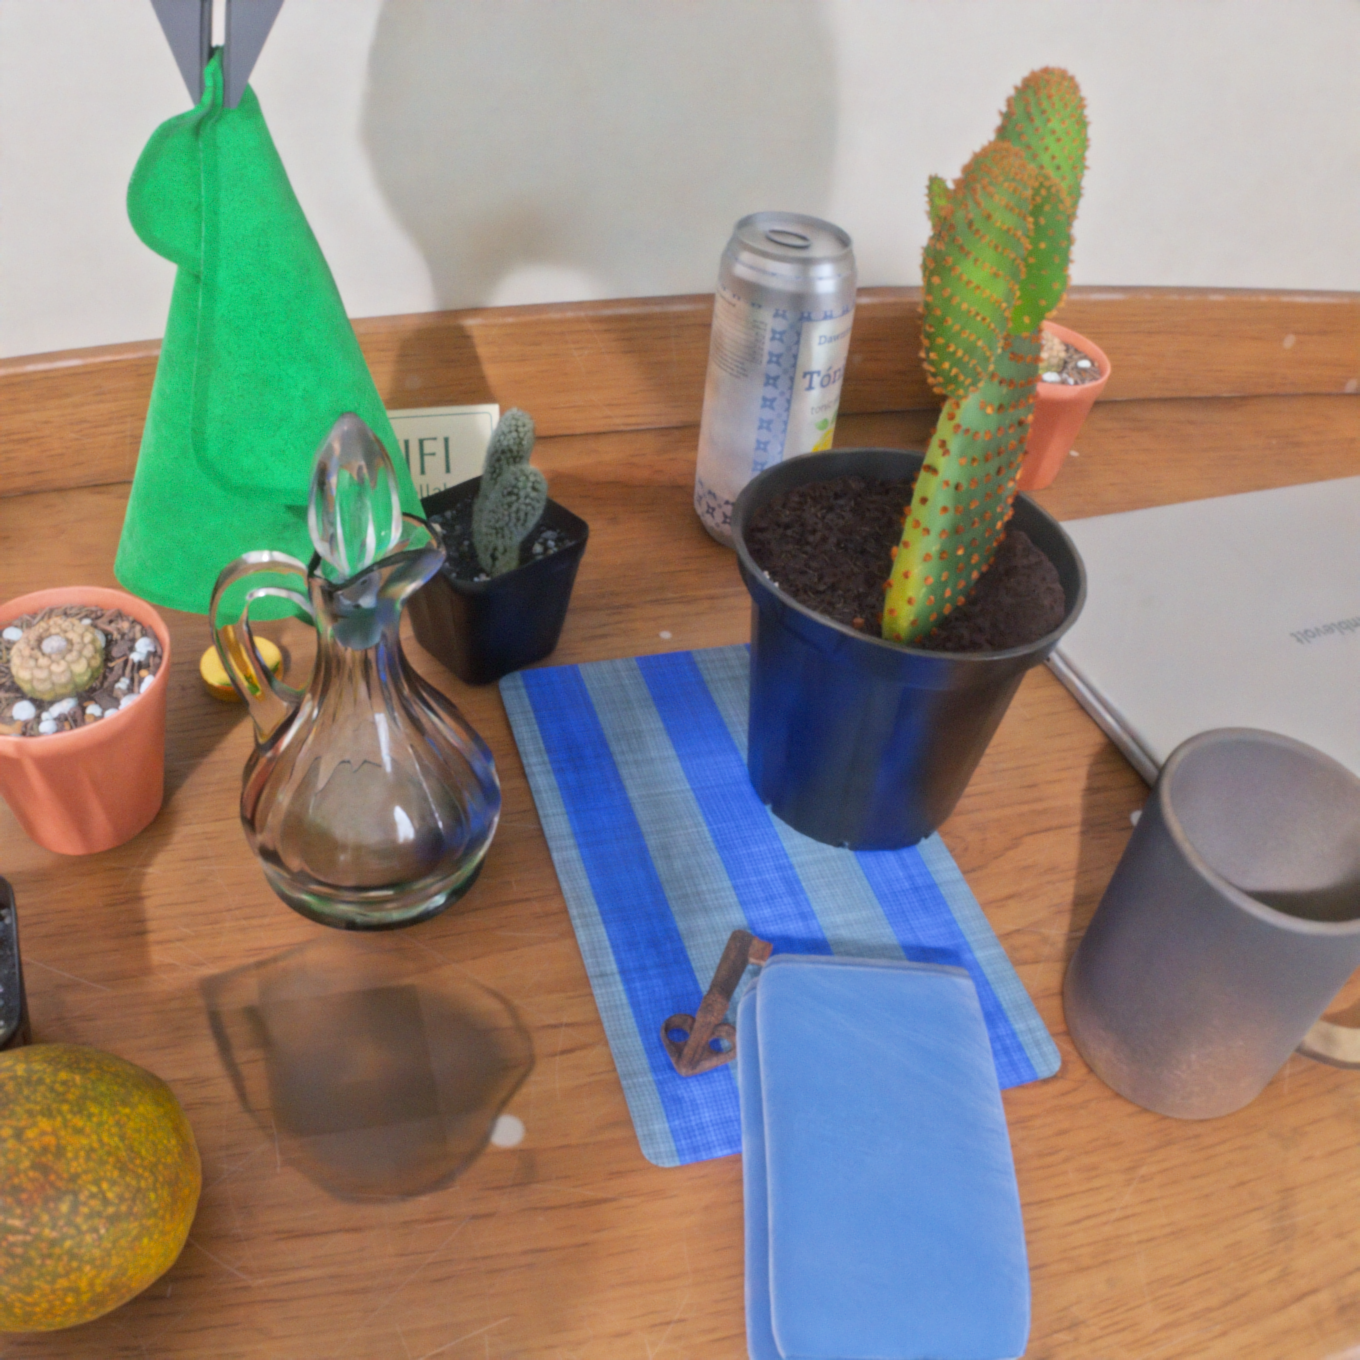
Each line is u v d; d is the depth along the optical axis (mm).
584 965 418
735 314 518
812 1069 352
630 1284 336
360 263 602
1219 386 720
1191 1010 336
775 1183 329
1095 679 499
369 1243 345
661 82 568
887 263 651
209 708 510
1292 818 364
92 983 411
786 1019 365
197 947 423
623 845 455
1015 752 492
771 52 566
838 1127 338
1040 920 428
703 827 461
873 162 611
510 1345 323
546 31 544
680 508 617
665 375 653
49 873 446
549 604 509
